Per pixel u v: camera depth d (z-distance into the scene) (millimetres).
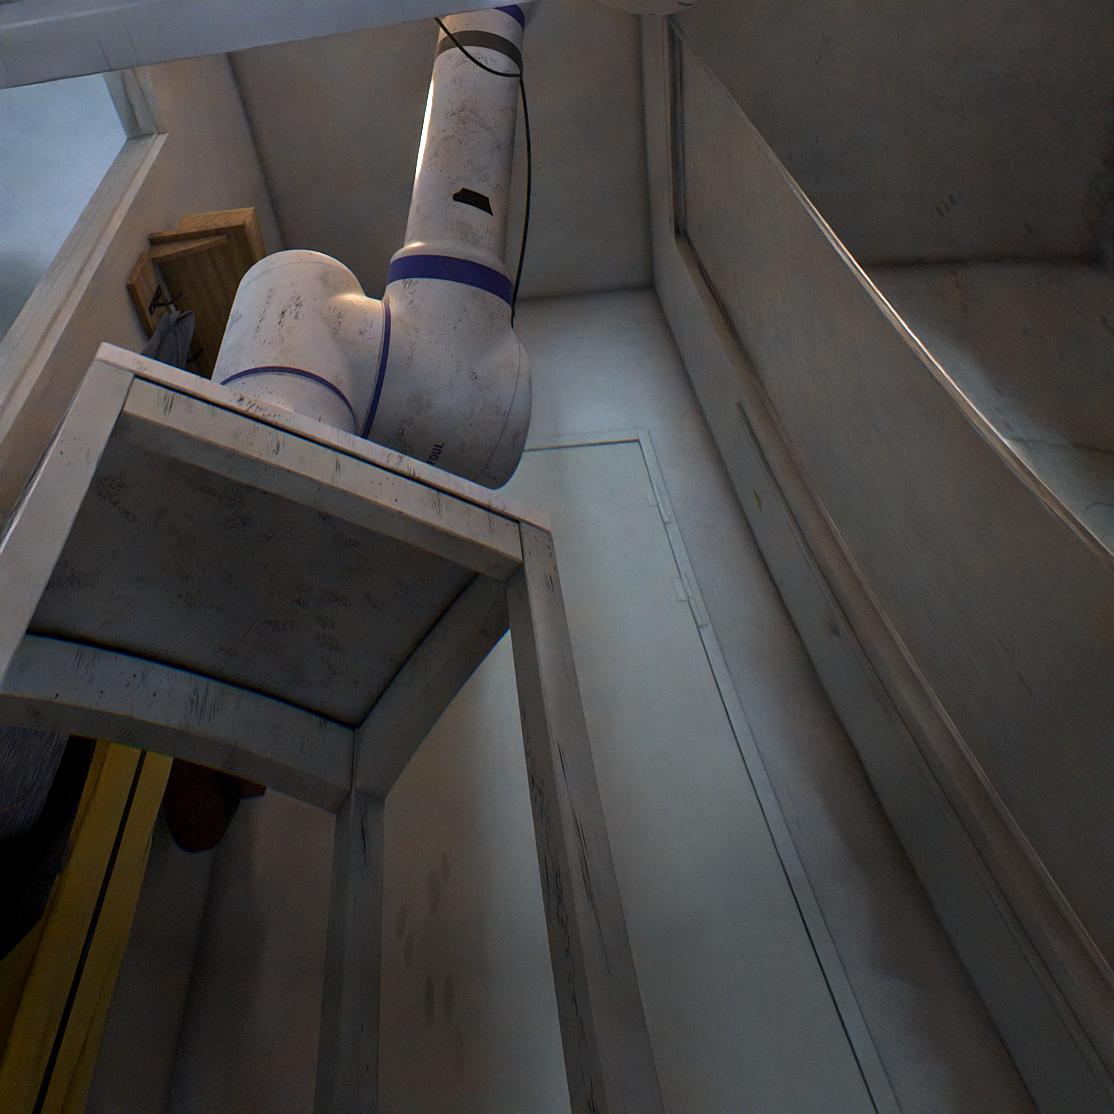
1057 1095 1602
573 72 2632
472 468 828
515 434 825
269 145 2780
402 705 711
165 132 2027
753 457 2026
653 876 1836
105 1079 1620
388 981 1814
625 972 505
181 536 665
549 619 600
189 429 572
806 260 1588
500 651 2099
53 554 477
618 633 2094
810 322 1625
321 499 598
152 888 1708
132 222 1780
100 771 1327
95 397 556
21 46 408
